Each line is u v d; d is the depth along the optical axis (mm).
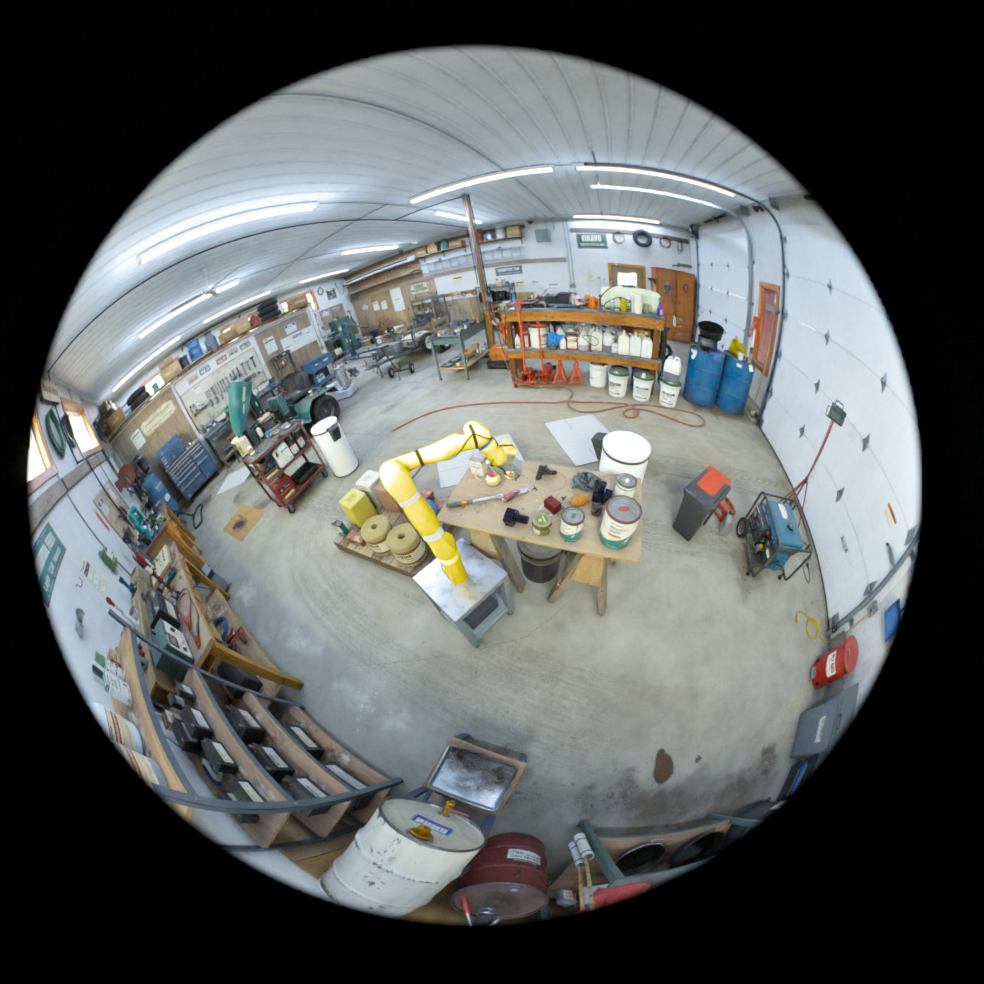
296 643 1656
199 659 712
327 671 1487
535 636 1546
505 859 308
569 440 2947
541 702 1224
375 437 3779
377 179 1761
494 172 2106
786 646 809
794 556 1242
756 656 913
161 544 1689
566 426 3159
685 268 4502
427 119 691
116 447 1968
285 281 5414
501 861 293
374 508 2373
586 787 744
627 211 3569
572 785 778
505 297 7311
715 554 1597
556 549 1592
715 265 2896
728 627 1170
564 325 7434
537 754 981
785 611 997
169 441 3093
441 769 786
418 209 3464
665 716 934
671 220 3348
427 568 1406
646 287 5570
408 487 853
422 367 5922
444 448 883
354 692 1372
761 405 2400
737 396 2668
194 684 544
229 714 648
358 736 1130
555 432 3102
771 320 1781
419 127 799
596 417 3227
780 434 1993
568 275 6382
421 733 1157
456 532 2288
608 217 4264
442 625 1703
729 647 1068
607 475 1450
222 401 4348
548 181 2462
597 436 1840
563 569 1562
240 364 4493
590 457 2678
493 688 1340
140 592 853
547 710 1179
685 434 2711
